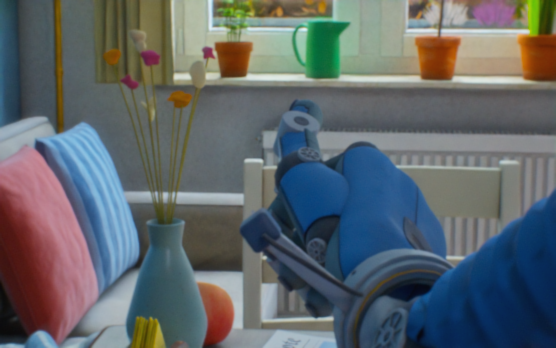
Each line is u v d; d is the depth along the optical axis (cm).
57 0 348.0
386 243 76.7
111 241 288.1
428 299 64.3
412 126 365.2
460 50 368.3
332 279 67.9
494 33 367.3
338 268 75.9
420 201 86.3
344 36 370.7
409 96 363.8
